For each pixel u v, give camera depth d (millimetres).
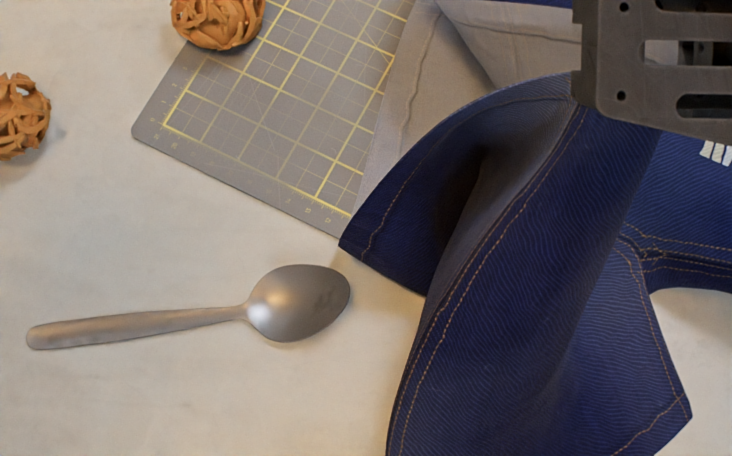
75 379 516
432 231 498
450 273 446
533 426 477
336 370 517
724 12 271
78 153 558
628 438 500
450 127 445
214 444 505
